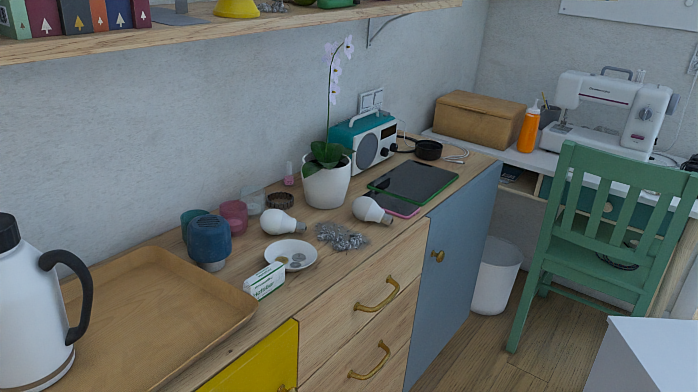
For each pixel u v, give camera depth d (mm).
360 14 1075
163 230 1111
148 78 962
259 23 851
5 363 666
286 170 1342
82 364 760
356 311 1072
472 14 2074
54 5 607
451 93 2017
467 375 1863
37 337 677
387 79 1686
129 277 954
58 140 860
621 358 1372
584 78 1760
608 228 1991
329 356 1034
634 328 1390
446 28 1922
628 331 1377
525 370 1904
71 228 931
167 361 776
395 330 1308
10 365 669
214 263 986
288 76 1282
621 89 1700
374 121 1465
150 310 876
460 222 1463
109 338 811
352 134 1365
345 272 1022
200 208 1180
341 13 1021
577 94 1784
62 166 880
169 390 734
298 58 1291
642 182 1487
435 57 1925
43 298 670
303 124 1395
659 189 1471
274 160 1343
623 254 1628
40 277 666
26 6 584
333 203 1242
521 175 1998
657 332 1382
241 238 1110
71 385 724
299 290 961
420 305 1408
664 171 1448
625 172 1502
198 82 1060
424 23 1770
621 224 1588
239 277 984
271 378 873
